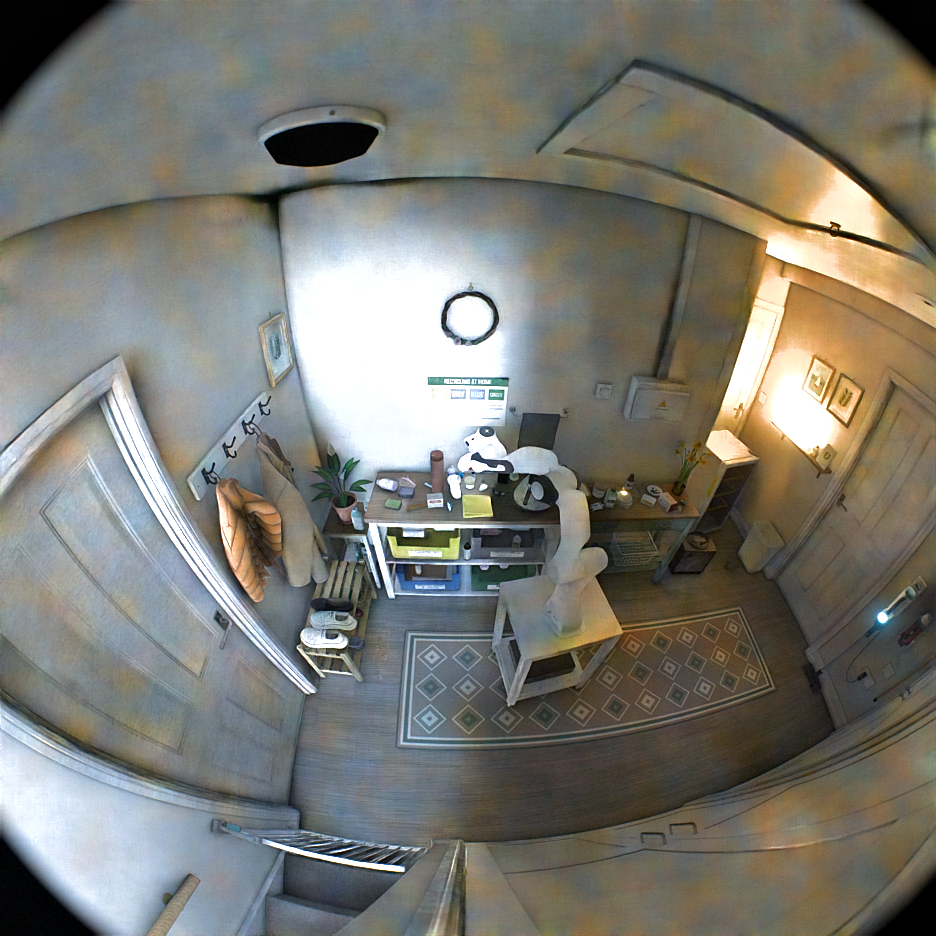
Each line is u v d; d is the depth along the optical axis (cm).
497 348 178.6
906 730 33.7
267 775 117.4
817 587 205.3
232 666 116.0
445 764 157.6
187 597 96.3
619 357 182.5
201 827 56.1
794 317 218.3
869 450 163.0
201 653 98.4
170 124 20.3
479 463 160.2
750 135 28.0
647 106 31.0
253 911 46.9
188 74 11.5
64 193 18.2
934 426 104.9
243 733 111.0
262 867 72.6
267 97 24.9
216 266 94.4
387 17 13.3
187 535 92.8
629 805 134.9
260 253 121.1
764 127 21.7
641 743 165.0
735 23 6.9
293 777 137.7
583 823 129.2
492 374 187.5
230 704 107.8
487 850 95.4
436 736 170.2
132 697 58.8
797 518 230.4
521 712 184.1
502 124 50.6
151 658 72.0
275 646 143.5
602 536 271.4
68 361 43.0
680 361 183.3
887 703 98.5
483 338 172.0
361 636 203.3
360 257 145.6
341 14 11.3
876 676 121.8
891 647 117.1
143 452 72.8
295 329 164.5
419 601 243.6
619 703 186.6
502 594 168.9
